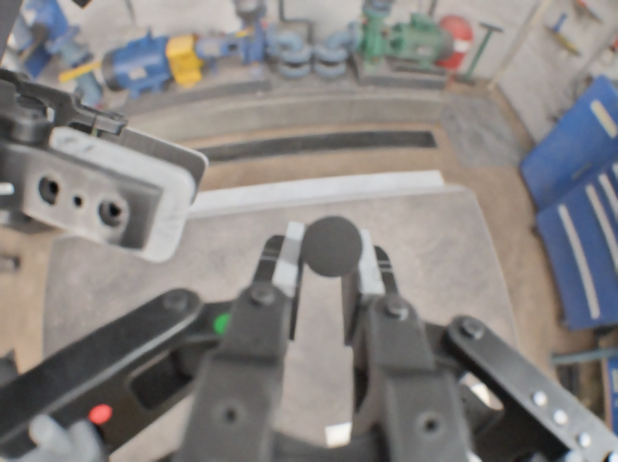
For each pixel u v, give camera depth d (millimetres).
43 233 1218
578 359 892
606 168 763
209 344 55
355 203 373
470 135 1644
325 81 1457
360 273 74
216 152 1553
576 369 993
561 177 1164
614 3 607
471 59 1791
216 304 63
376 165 1482
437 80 1423
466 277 338
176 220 58
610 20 698
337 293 325
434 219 370
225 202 397
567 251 1052
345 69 1524
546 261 1308
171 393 53
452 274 339
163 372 58
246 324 53
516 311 1189
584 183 904
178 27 1312
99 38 1167
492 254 353
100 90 1193
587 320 905
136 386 52
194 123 1392
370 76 1380
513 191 1486
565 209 1046
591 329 1138
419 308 321
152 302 54
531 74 1532
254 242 344
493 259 350
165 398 52
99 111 94
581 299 955
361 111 1519
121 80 1096
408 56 1331
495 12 1350
